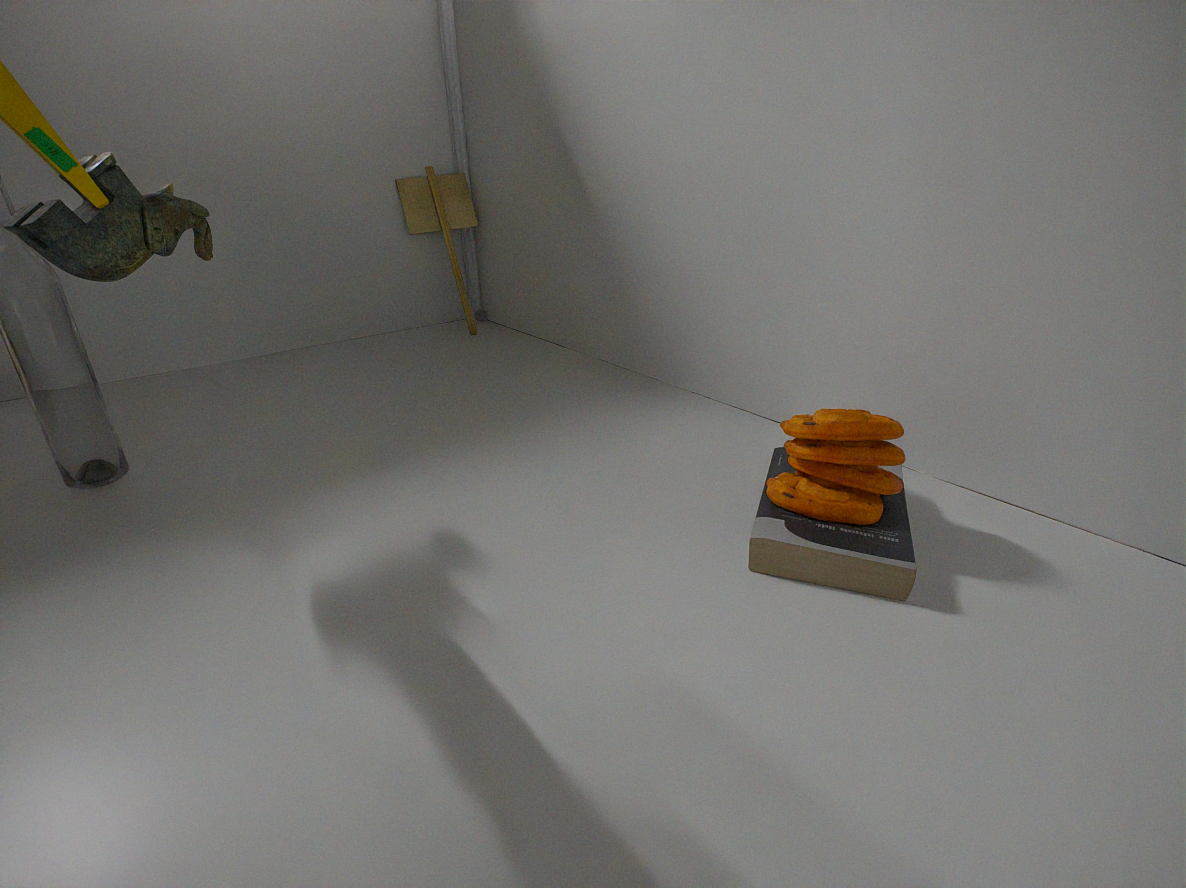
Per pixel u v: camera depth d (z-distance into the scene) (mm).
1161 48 401
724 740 334
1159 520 470
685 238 764
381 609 438
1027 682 366
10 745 340
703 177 717
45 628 427
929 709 350
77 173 412
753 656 389
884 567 429
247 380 910
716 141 690
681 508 555
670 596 444
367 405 806
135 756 332
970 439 562
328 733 343
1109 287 455
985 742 330
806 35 579
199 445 701
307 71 943
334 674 383
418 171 1090
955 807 297
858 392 637
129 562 496
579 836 288
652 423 733
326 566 486
